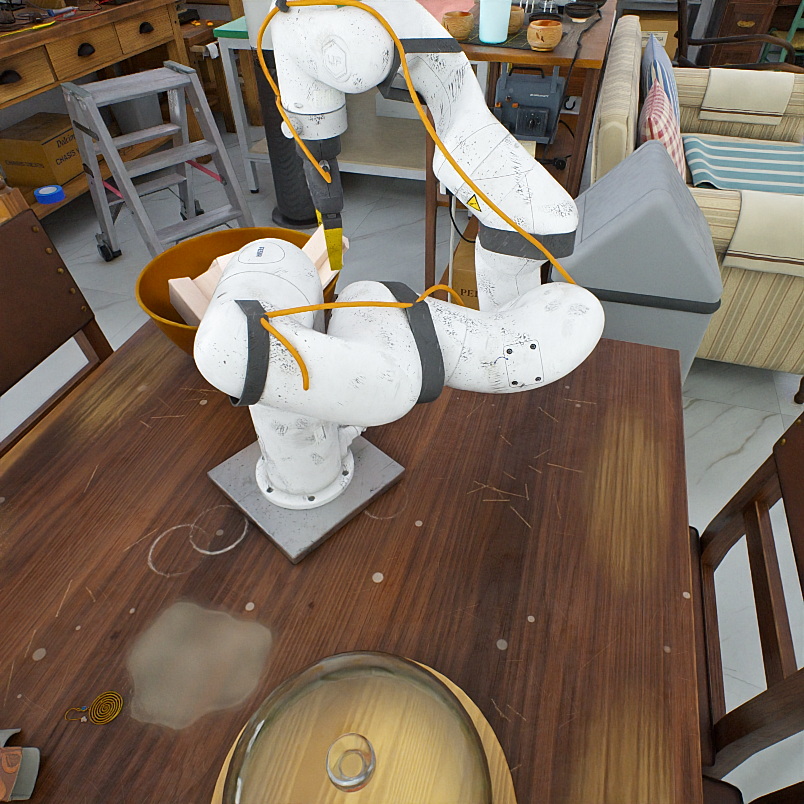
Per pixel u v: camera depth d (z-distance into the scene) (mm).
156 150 3658
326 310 877
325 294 833
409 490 750
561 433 820
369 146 3034
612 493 743
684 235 1201
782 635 739
